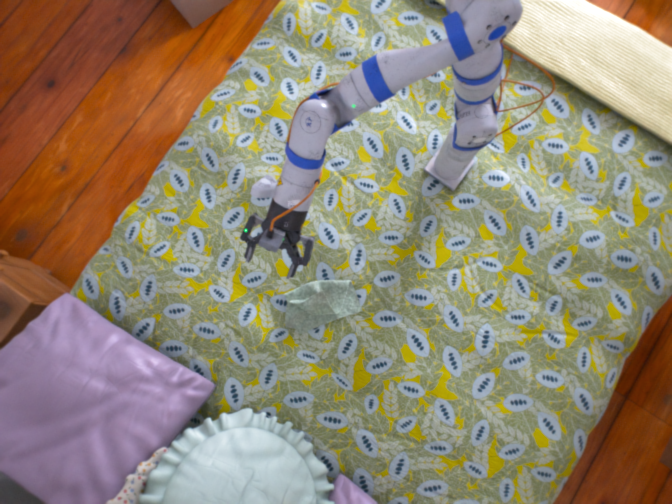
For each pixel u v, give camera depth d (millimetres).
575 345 1369
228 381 1333
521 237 1400
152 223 1438
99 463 1100
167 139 2261
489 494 1299
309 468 1257
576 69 1465
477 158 1434
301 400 1318
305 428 1314
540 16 1506
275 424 1297
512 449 1312
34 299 1594
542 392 1338
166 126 2272
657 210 1424
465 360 1339
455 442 1300
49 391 1133
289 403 1322
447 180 1400
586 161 1433
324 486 1233
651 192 1430
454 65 884
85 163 2242
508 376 1337
